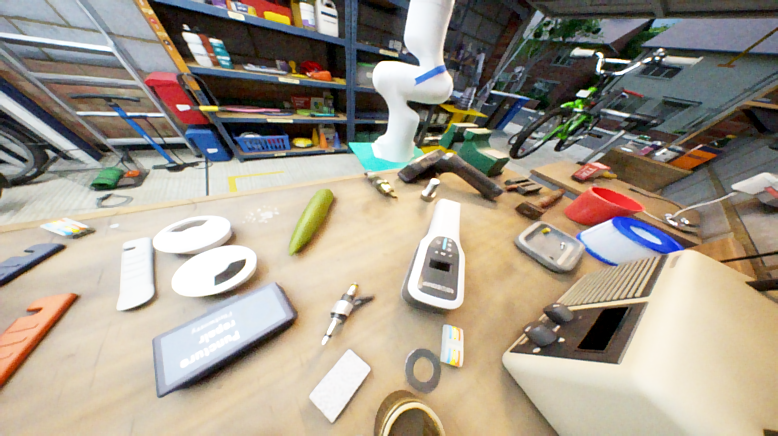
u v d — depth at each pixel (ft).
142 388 0.469
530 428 0.532
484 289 0.862
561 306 0.641
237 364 0.531
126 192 4.039
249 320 0.558
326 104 6.192
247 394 0.491
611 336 0.445
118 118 4.633
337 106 6.996
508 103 14.021
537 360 0.516
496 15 7.190
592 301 0.662
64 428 0.408
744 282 0.576
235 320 0.552
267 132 6.554
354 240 0.956
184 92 4.016
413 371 0.586
